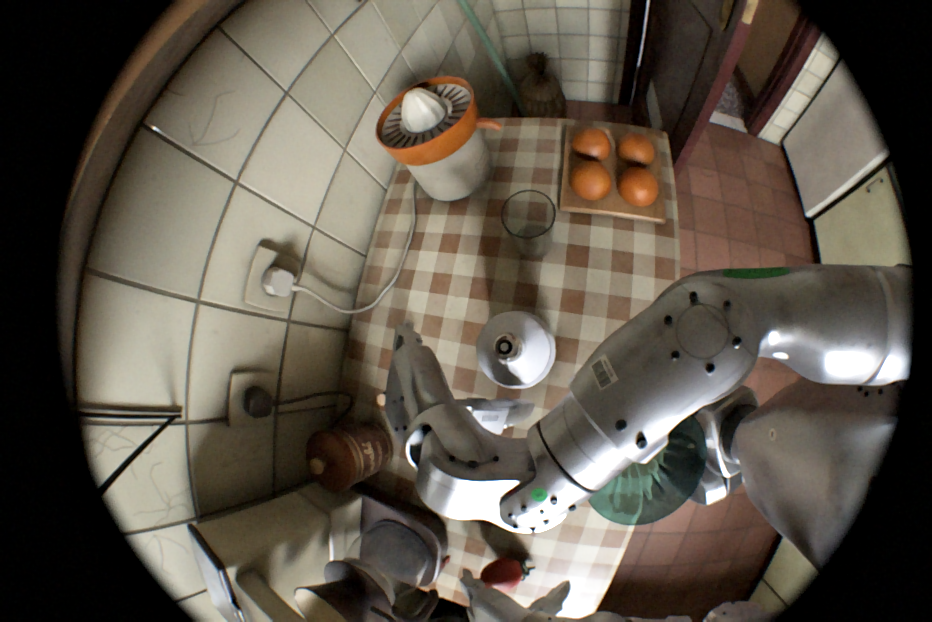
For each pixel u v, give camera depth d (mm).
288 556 202
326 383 440
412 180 521
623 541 297
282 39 210
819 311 68
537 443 141
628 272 385
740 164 1020
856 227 457
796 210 879
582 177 389
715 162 1065
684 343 108
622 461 119
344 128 384
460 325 434
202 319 218
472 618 228
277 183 294
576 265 407
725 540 687
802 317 75
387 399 239
